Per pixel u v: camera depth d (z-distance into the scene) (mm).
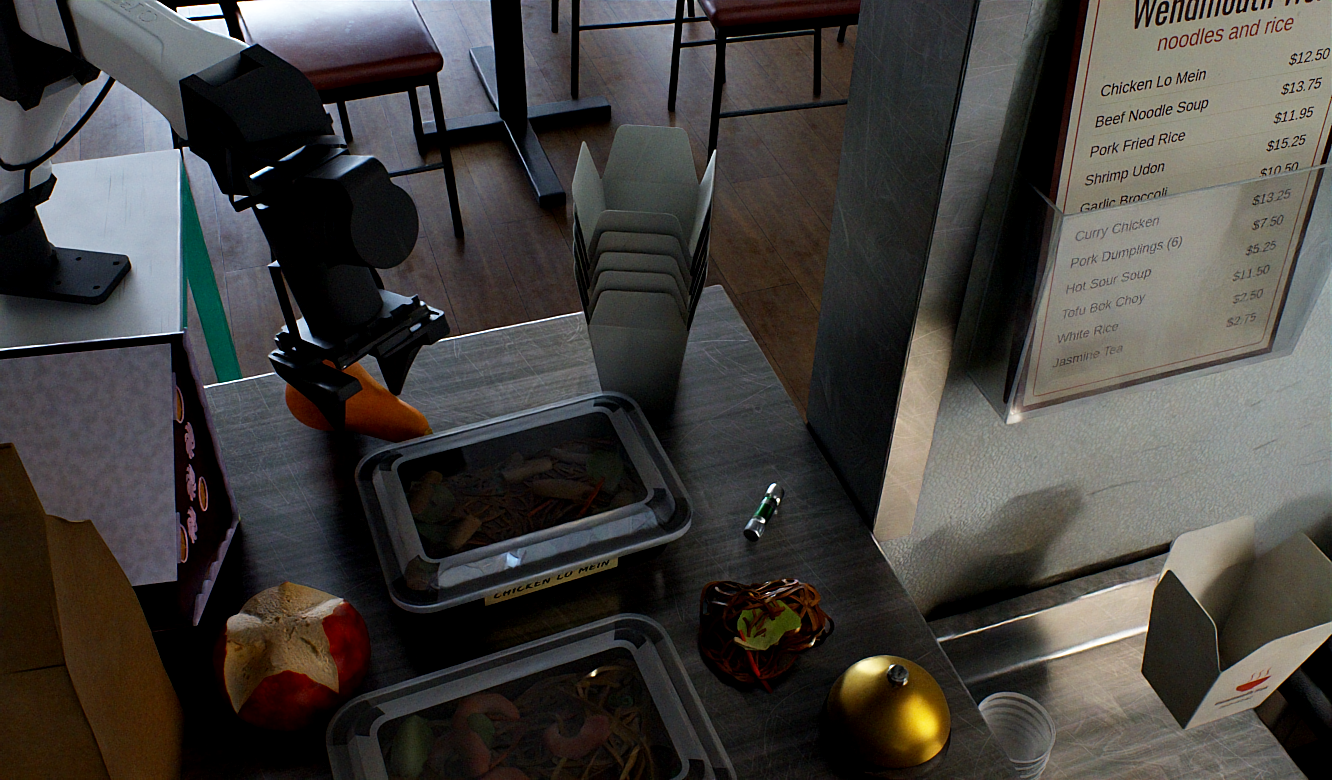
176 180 1381
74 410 783
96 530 687
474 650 873
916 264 808
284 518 959
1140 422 1008
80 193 1358
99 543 691
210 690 844
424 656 869
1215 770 1062
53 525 622
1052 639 1125
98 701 662
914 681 803
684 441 1032
